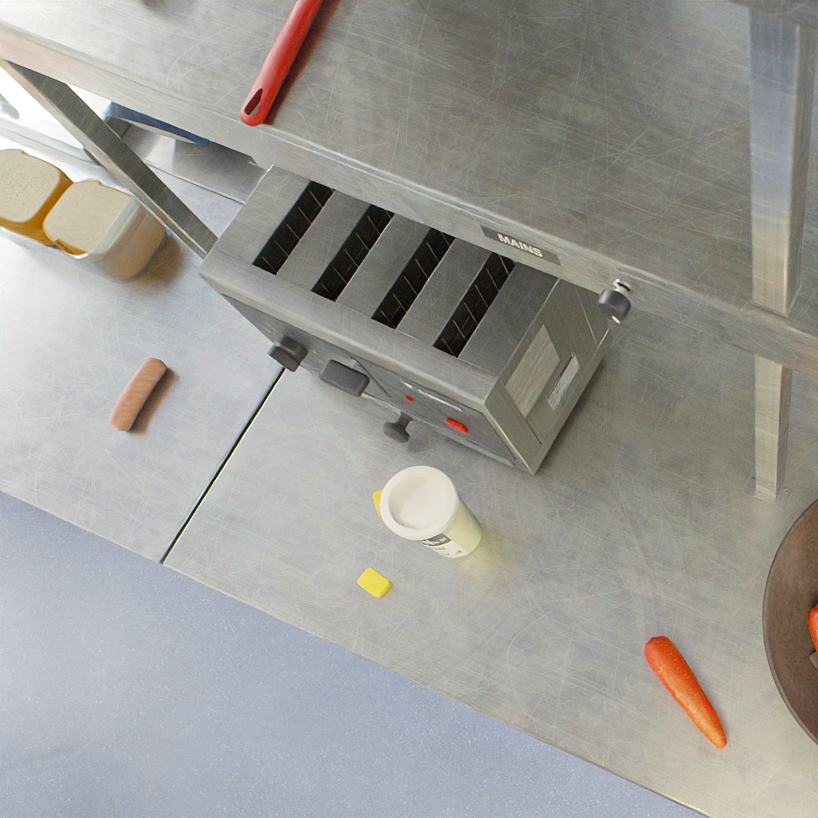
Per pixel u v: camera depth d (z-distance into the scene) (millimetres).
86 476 1098
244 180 1206
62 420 1118
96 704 1928
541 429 1035
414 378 906
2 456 1106
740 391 1119
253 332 1147
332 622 1048
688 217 687
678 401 1117
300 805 1870
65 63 762
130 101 778
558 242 686
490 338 894
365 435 1109
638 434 1106
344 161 711
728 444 1101
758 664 1031
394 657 1037
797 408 1113
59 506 1088
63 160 1217
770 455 948
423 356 889
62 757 1900
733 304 667
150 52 731
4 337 1148
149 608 1982
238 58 729
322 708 1922
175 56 730
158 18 740
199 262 1170
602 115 712
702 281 672
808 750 1005
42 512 2042
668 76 721
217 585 1061
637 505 1082
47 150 1221
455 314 907
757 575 1058
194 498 1089
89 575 2003
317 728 1911
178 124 780
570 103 715
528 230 689
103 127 942
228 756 1898
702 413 1112
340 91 720
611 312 699
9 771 1894
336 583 1060
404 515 955
